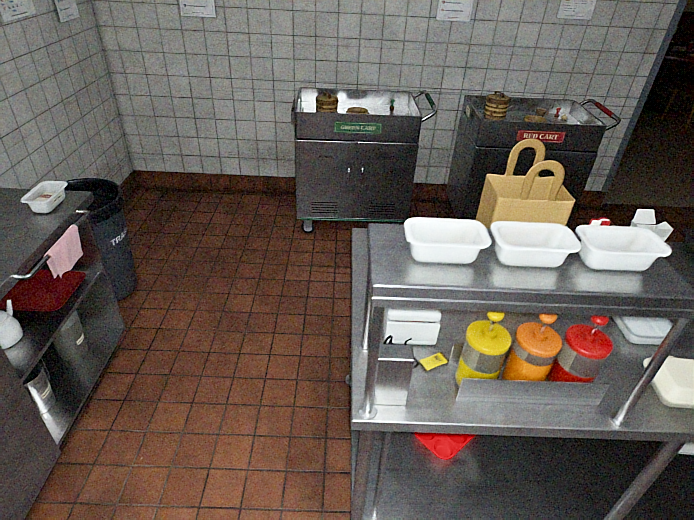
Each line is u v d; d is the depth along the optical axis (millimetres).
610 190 4205
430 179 3791
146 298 2750
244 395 2221
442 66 3275
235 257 3121
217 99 3428
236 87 3376
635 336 1371
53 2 2664
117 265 2599
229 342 2494
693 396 1175
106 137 3323
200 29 3152
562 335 1415
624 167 4644
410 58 3246
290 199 3806
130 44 3212
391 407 1176
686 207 4001
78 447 1969
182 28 3149
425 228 1030
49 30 2639
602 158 3667
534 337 1137
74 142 2930
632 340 1390
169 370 2323
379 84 3352
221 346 2468
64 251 1652
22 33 2421
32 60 2507
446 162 3702
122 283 2681
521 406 1196
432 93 3386
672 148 5130
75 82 2914
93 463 1915
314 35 3166
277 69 3299
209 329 2566
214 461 1945
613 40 3164
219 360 2389
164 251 3141
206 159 3709
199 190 3862
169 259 3071
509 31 3138
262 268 3036
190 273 2960
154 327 2560
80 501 1789
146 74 3329
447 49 3209
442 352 1336
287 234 3379
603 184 3800
